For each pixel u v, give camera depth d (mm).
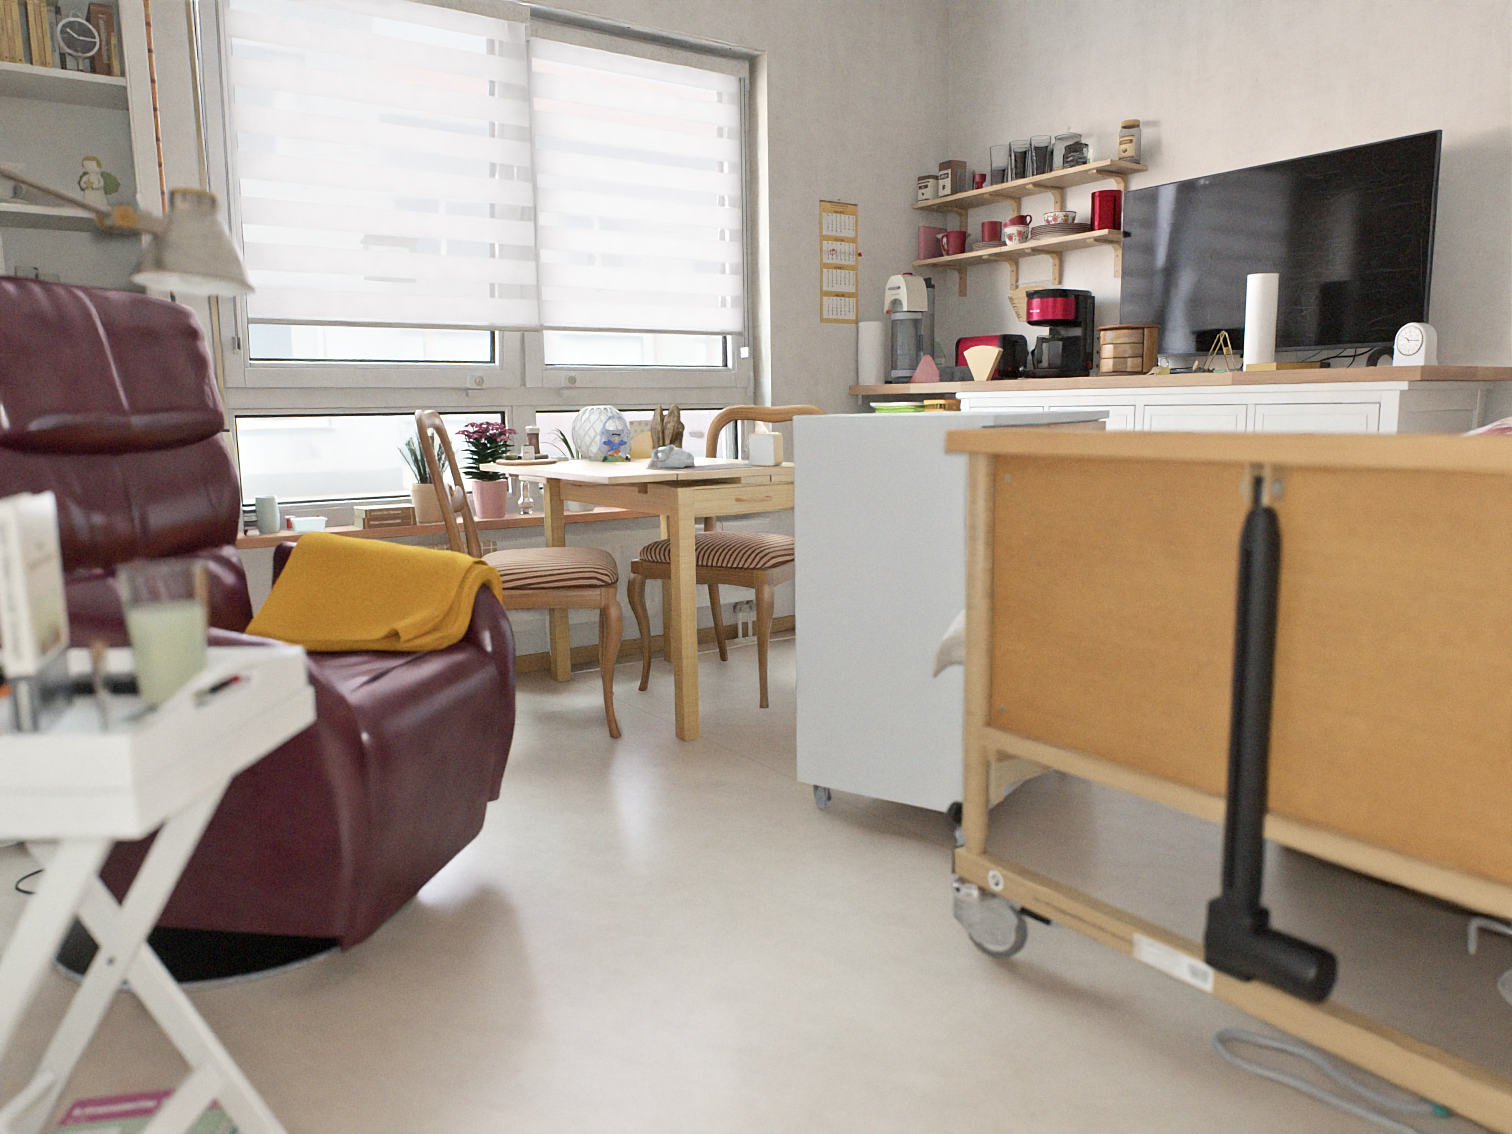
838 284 4421
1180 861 2173
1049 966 1776
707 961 1807
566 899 2043
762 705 3318
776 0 4107
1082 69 4085
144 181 2738
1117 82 3968
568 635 3659
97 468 1873
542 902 2032
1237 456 1305
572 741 3013
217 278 1468
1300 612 1313
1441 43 3095
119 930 1257
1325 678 1296
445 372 3641
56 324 1792
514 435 3833
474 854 2256
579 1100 1449
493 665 2117
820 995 1698
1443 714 1192
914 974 1757
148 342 1993
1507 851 1153
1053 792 2567
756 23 4068
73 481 1807
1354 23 3281
